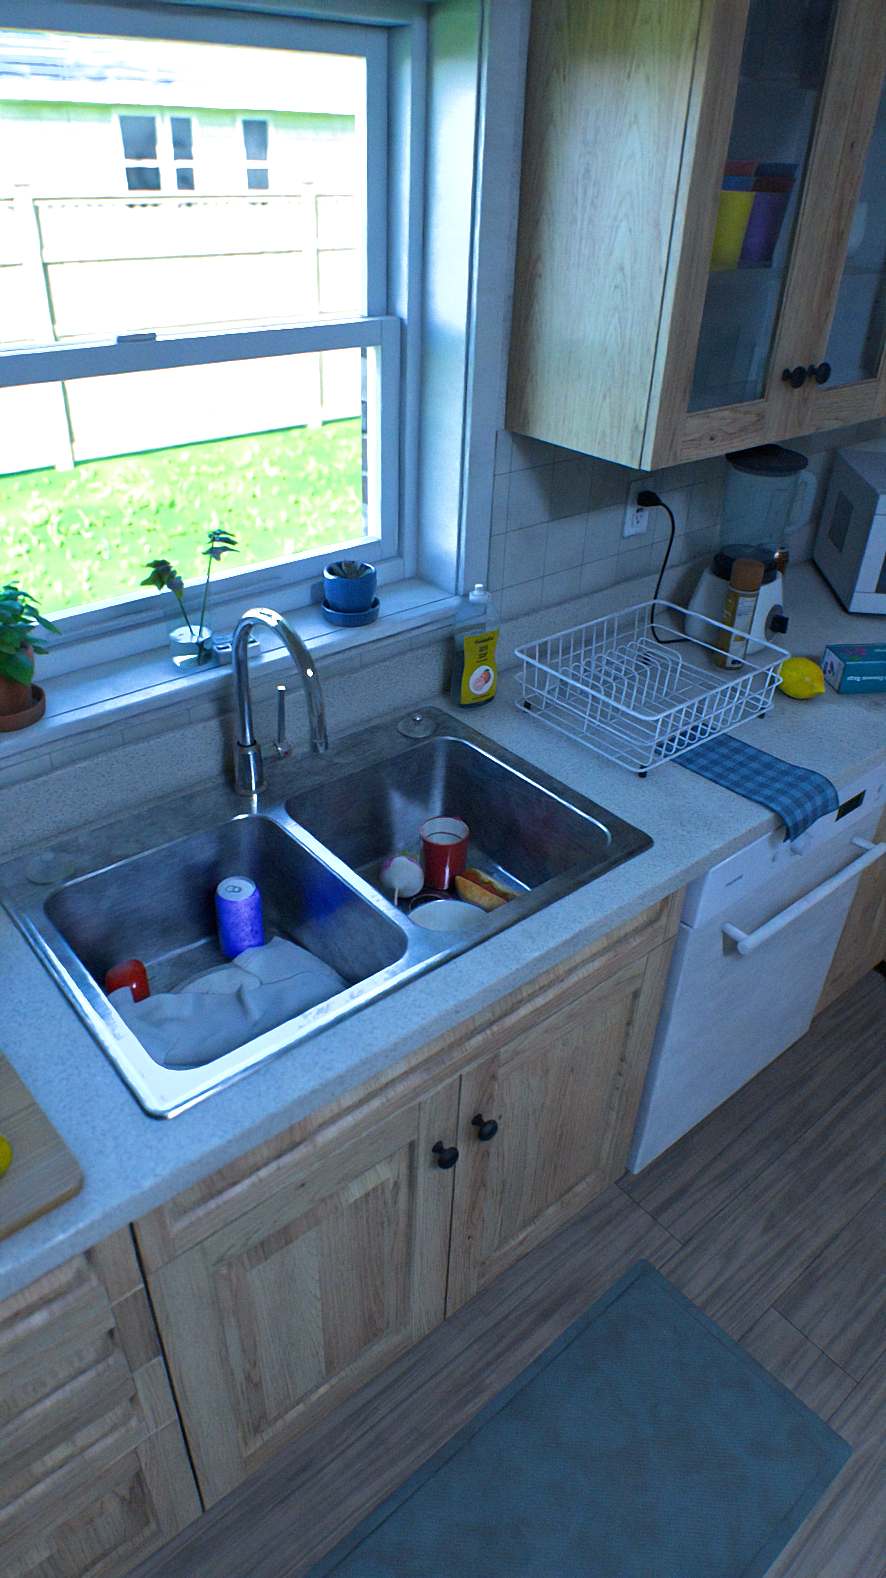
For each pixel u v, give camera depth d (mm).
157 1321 1108
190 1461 1326
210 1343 1201
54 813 1402
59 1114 1013
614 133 1309
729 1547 1454
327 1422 1599
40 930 1245
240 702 1437
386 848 1705
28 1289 954
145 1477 1244
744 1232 1907
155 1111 1016
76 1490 1155
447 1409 1621
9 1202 907
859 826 1822
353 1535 1461
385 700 1732
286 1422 1436
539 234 1463
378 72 1412
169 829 1435
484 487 1667
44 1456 1096
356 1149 1219
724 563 1954
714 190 1286
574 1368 1675
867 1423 1613
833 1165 2040
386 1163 1294
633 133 1287
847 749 1687
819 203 1436
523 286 1521
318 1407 1480
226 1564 1427
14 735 1308
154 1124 1007
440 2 1342
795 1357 1704
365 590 1602
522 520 1773
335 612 1614
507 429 1651
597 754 1650
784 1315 1768
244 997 1377
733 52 1201
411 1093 1244
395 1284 1469
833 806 1586
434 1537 1458
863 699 1846
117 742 1434
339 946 1412
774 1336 1735
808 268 1487
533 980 1332
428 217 1498
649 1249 1873
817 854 1743
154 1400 1177
